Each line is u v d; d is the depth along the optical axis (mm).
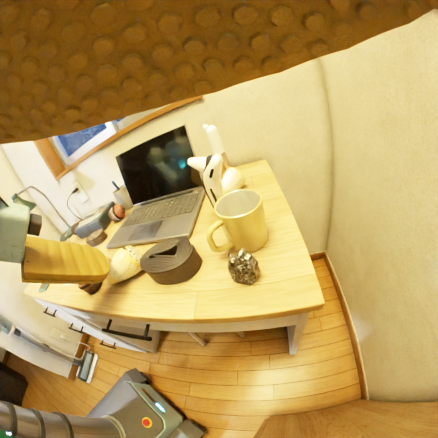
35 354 540
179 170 537
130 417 375
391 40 93
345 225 610
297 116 508
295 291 225
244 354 706
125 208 674
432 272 171
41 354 580
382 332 336
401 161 233
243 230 273
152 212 541
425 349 137
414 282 227
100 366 787
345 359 503
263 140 582
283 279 247
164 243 342
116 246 470
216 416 486
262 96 481
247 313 226
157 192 588
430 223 179
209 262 325
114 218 603
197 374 680
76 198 805
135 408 410
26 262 157
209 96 495
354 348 507
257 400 509
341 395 386
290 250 283
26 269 150
